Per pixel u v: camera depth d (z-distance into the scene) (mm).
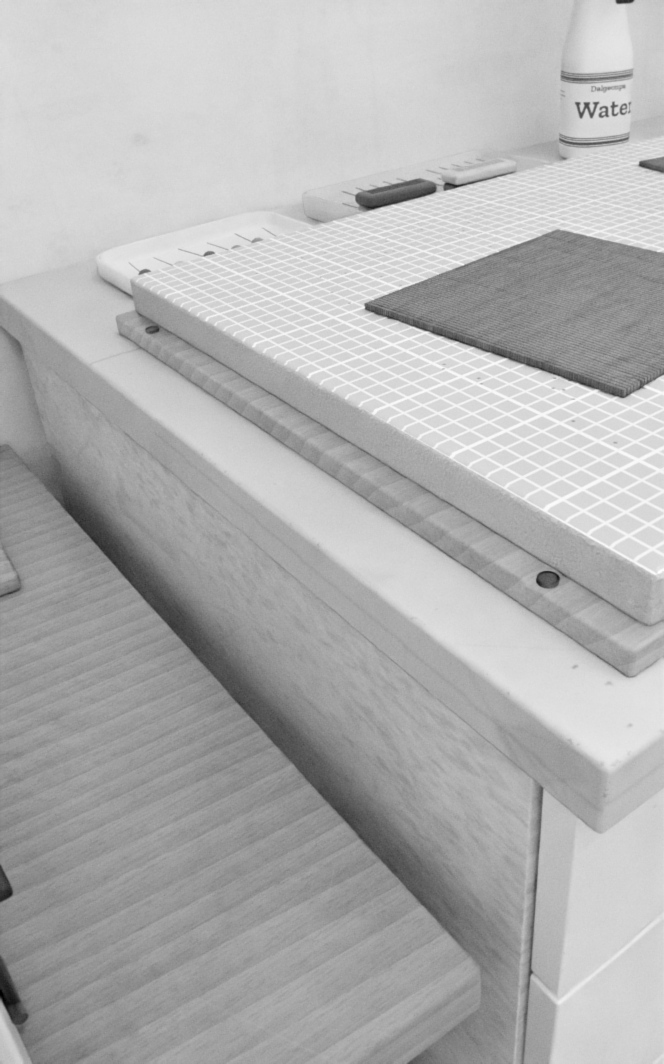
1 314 689
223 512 454
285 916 374
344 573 369
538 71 912
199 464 457
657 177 678
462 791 377
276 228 735
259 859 398
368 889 382
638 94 1004
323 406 428
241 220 739
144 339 553
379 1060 332
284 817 416
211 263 581
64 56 658
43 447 775
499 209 633
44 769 450
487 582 350
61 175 692
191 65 714
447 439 372
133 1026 339
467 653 319
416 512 373
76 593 567
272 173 793
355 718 441
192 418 481
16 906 386
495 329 450
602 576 312
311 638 449
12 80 644
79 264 716
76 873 398
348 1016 337
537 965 387
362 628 374
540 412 385
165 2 682
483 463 355
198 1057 328
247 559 480
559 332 442
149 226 750
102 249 735
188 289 544
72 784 441
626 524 315
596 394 395
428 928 365
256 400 465
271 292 528
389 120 837
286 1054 327
